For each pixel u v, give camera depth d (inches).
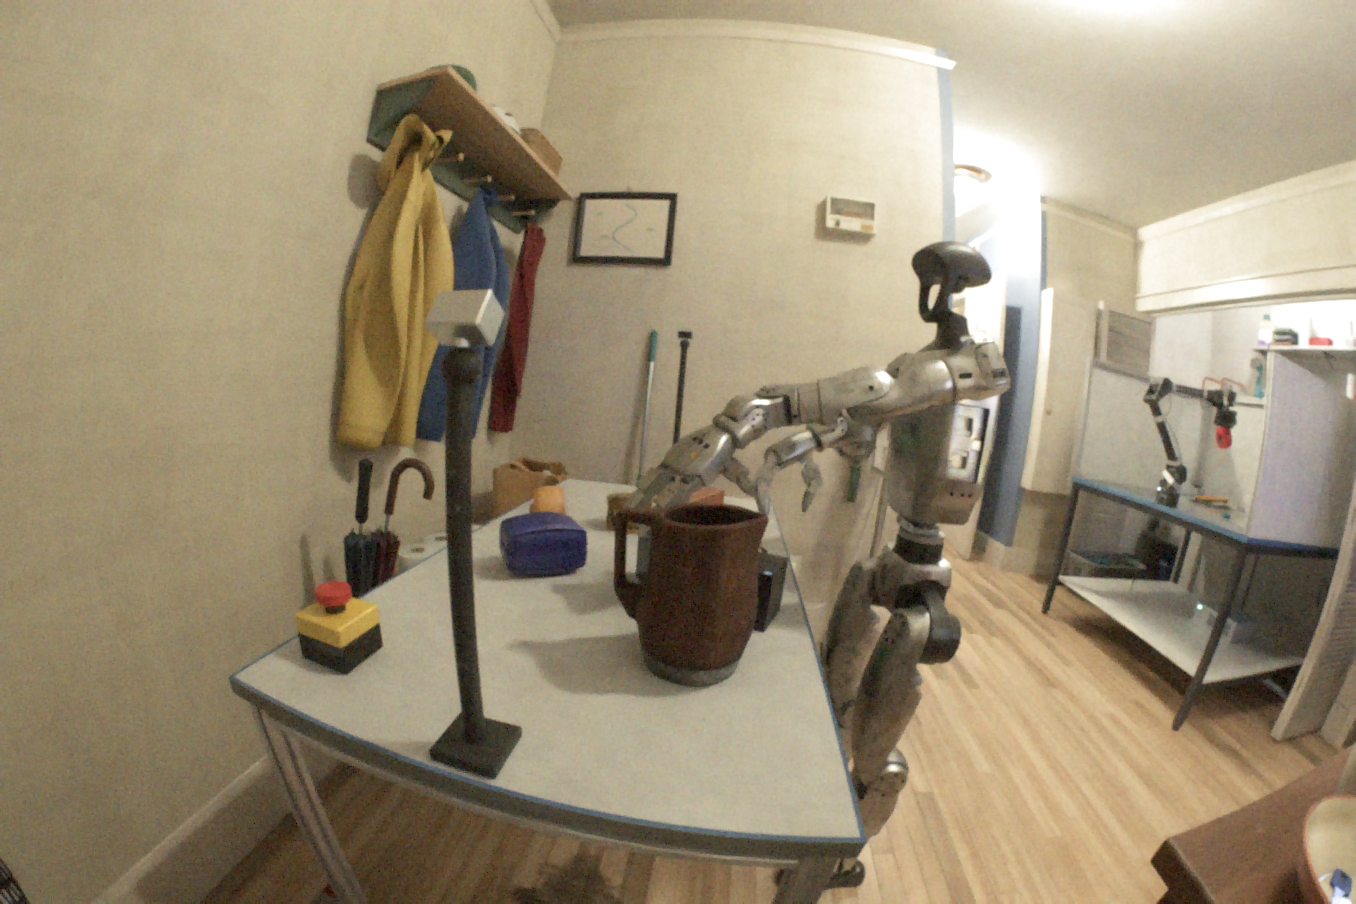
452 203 51.64
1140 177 69.19
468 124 42.92
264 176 25.14
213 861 20.63
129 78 10.69
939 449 27.44
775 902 13.61
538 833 37.04
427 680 17.14
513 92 57.76
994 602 97.06
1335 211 25.73
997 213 118.80
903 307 67.95
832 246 67.70
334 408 39.34
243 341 27.65
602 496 50.08
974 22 47.69
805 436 30.23
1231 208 55.33
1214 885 3.90
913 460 29.26
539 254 69.26
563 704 17.17
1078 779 41.02
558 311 74.72
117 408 17.73
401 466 36.65
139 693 18.65
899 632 27.86
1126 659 67.47
